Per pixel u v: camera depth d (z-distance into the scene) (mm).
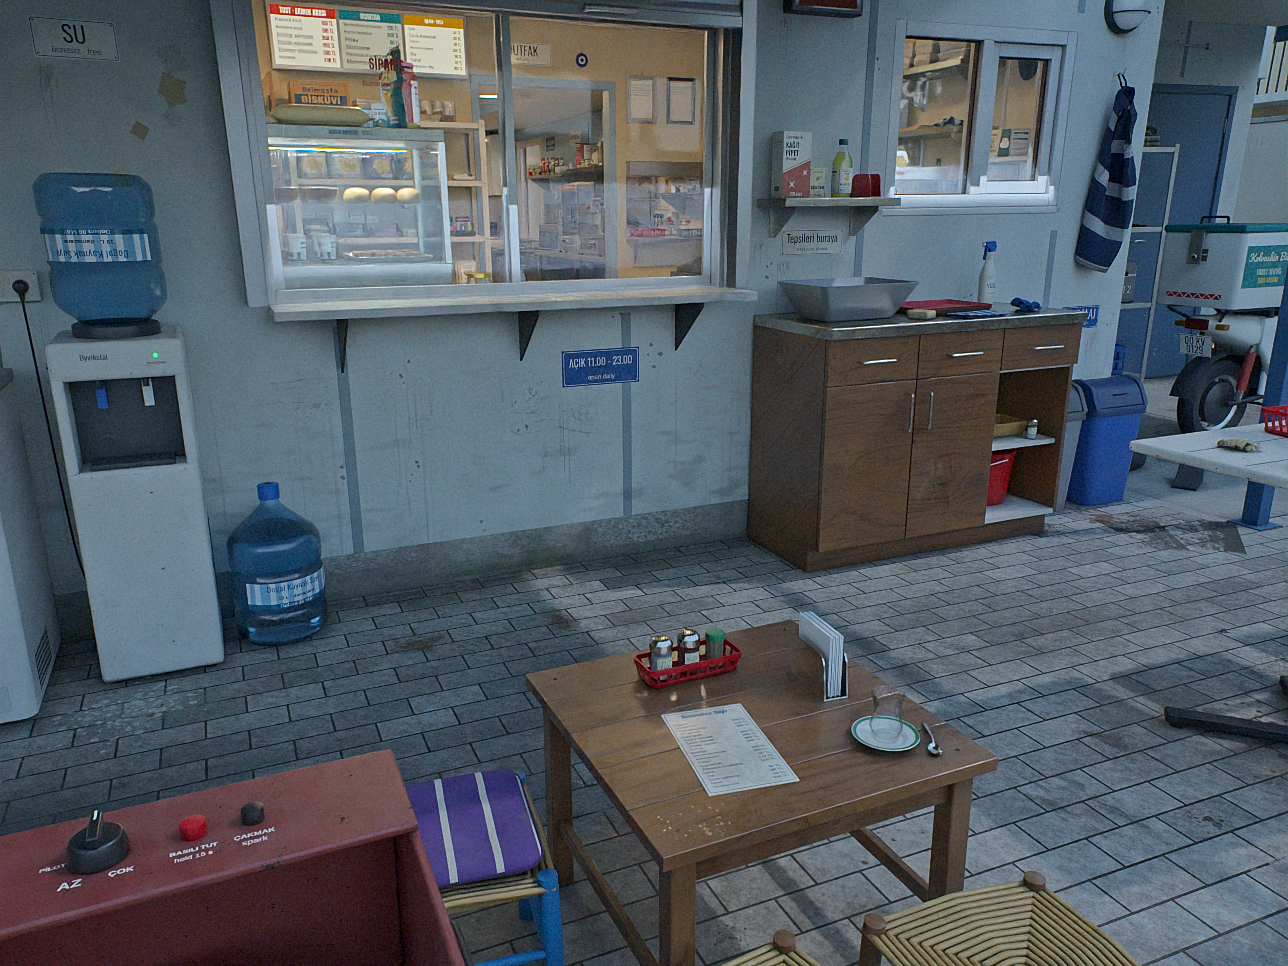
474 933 1811
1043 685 2729
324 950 1018
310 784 975
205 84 2811
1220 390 5196
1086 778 2291
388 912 1038
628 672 1853
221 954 974
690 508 3822
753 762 1550
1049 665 2847
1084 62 4043
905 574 3547
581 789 2248
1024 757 2376
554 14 3071
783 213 3571
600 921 1837
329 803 944
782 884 1934
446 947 778
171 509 2692
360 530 3312
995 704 2625
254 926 980
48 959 907
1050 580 3487
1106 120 4167
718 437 3792
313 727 2526
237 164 2817
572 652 2937
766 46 3466
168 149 2814
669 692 1776
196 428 3027
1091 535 3959
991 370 3583
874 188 3645
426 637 3047
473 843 1531
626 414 3605
